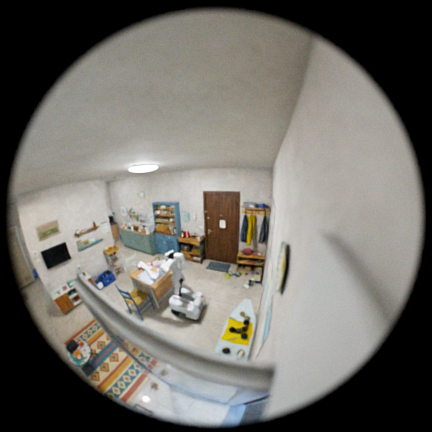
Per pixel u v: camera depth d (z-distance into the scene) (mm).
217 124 612
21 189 707
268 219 3519
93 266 2804
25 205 1063
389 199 58
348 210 134
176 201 4367
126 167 1877
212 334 1986
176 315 2364
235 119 546
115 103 283
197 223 4296
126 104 311
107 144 652
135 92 263
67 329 1216
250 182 3446
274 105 380
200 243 4072
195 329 2086
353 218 121
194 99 365
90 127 370
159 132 657
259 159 1859
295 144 463
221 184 3725
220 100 378
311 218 297
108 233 3326
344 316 67
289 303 362
